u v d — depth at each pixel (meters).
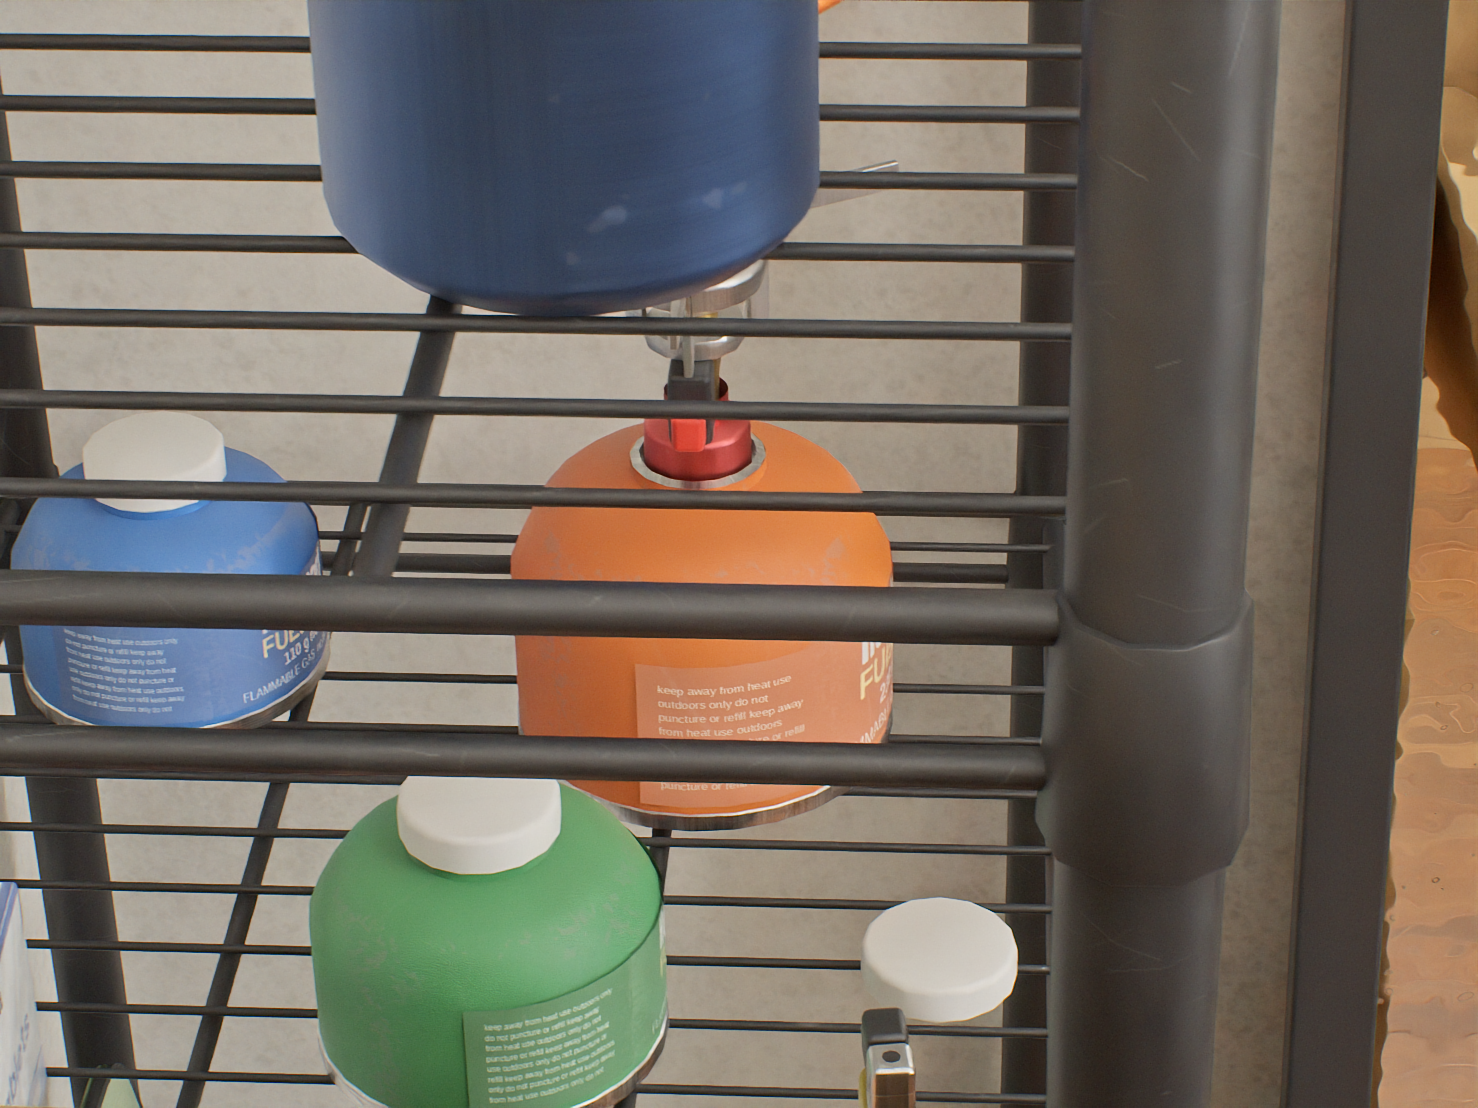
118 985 1.310
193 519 1.064
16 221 1.150
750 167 0.581
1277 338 1.206
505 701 1.302
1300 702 1.282
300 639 1.083
